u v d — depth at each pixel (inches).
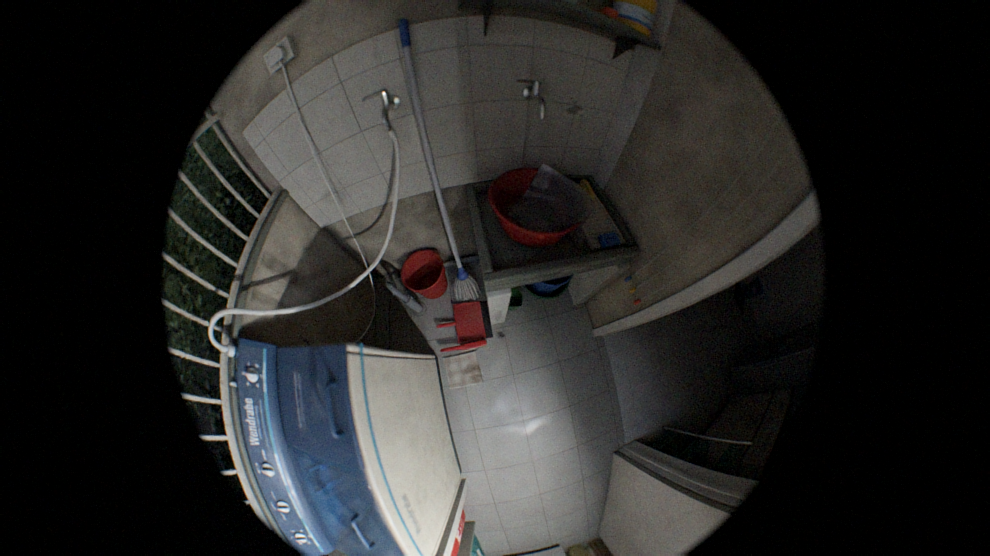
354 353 13.96
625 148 21.18
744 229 7.17
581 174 32.16
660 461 17.14
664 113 11.57
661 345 40.79
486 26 7.98
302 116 9.98
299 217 21.45
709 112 5.78
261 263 13.25
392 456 12.48
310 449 7.73
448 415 36.21
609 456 29.25
